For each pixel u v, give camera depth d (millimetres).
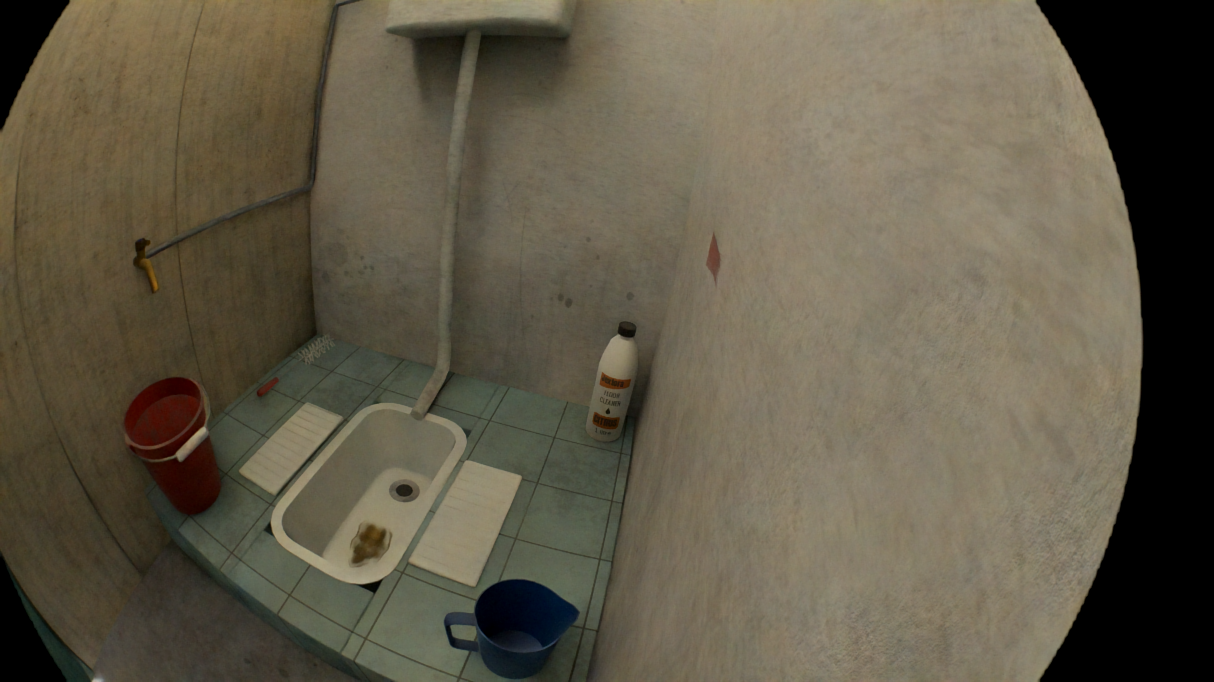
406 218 1016
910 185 94
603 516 811
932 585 51
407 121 907
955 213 69
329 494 809
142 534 514
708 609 198
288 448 796
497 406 1073
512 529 758
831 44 145
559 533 763
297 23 687
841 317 145
